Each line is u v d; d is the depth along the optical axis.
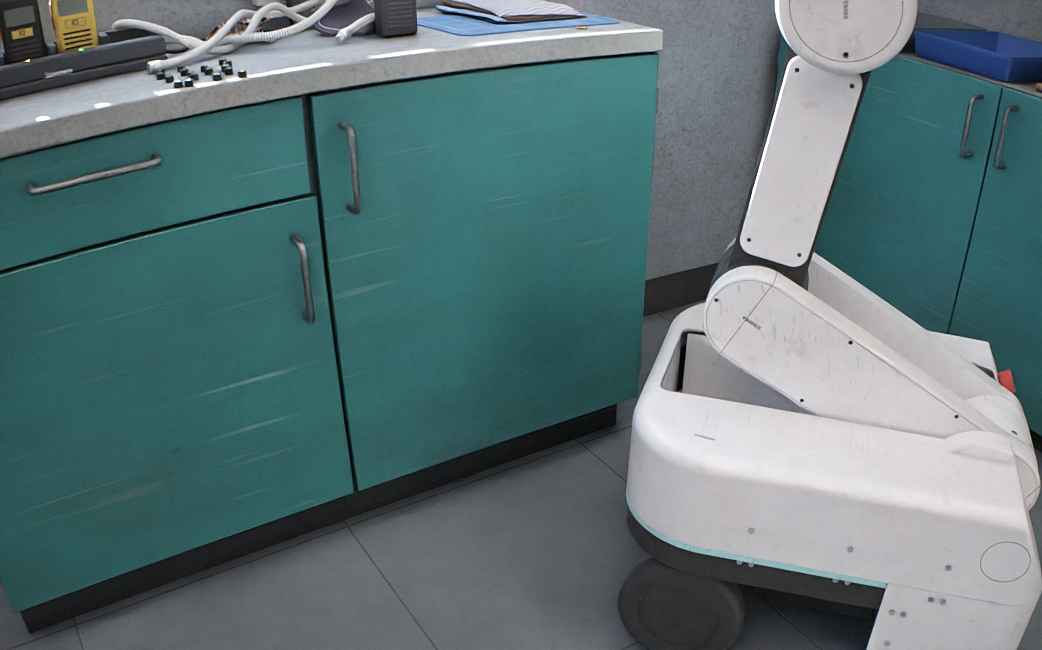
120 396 1.209
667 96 1.990
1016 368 1.792
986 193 1.711
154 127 1.048
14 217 1.004
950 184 1.777
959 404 1.180
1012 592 1.116
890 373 1.168
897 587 1.164
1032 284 1.693
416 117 1.240
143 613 1.433
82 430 1.201
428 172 1.298
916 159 1.827
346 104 1.173
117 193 1.065
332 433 1.446
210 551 1.510
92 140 1.012
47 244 1.046
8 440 1.143
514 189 1.393
